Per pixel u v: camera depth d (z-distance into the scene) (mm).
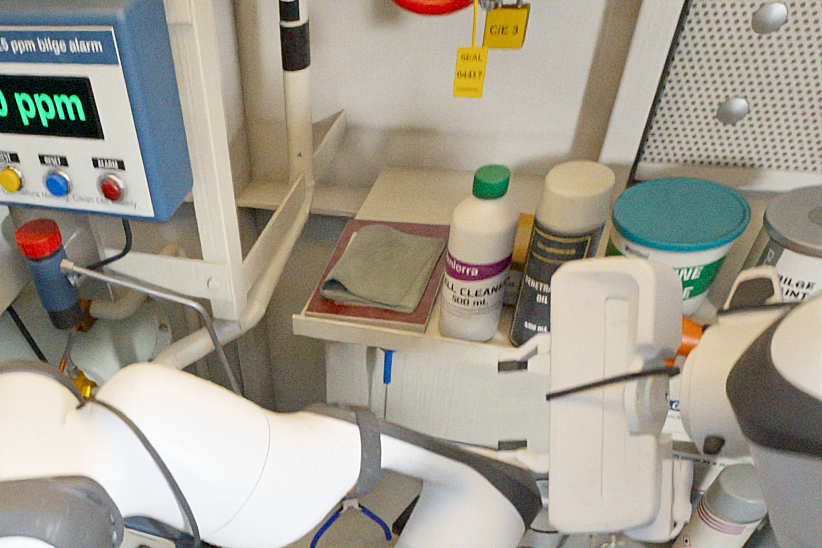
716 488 888
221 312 942
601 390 542
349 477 581
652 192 830
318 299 969
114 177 738
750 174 929
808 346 338
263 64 1106
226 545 577
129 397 504
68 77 679
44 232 864
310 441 562
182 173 766
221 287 902
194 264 892
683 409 494
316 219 1271
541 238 755
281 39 903
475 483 649
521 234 891
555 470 575
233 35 1076
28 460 494
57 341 1205
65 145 740
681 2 802
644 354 516
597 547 1079
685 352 800
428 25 977
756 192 963
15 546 470
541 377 1001
